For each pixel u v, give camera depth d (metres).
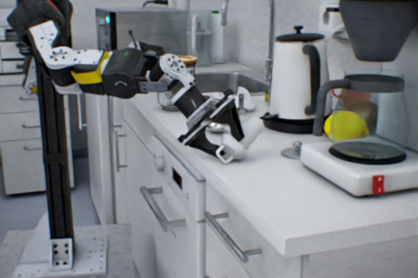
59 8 1.340
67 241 1.518
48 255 1.530
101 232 1.743
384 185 0.877
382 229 0.789
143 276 2.030
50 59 1.059
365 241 0.784
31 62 1.524
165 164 1.445
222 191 0.966
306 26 1.846
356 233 0.775
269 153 1.115
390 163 0.904
